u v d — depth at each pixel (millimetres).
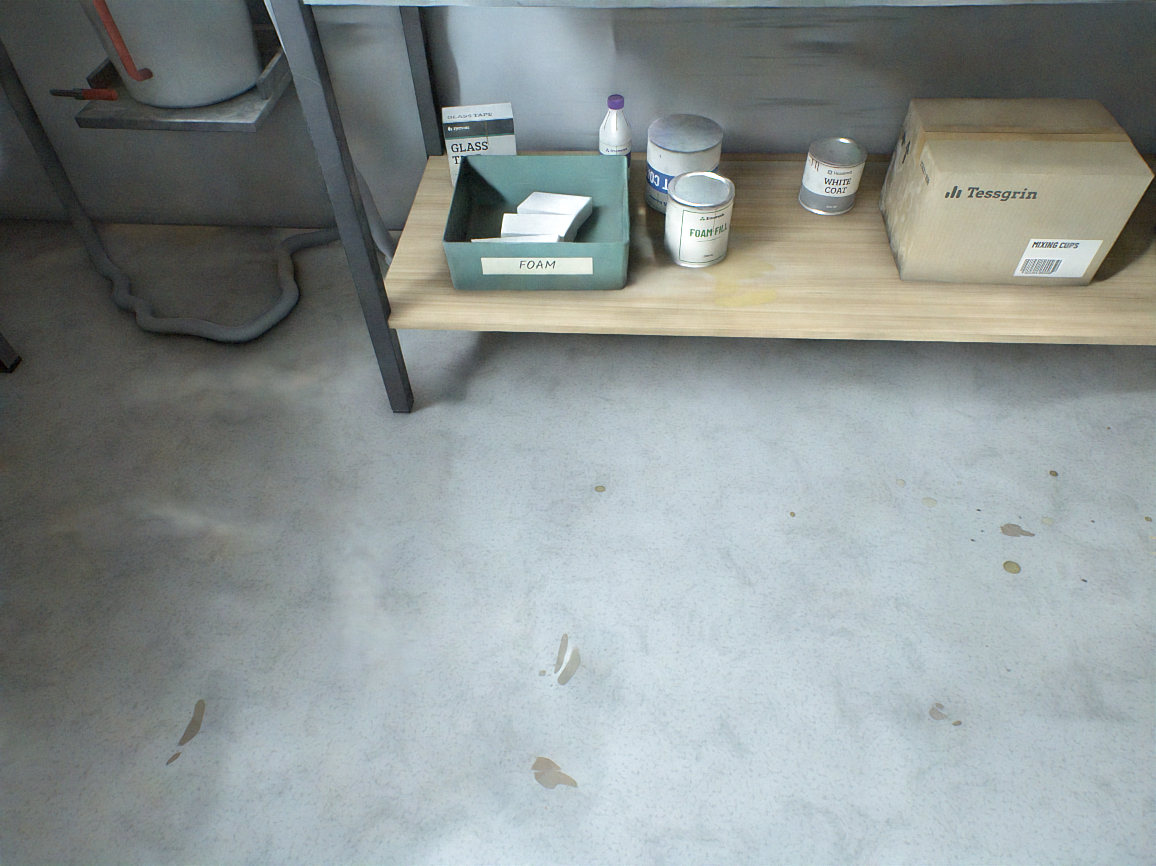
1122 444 1362
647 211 1478
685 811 981
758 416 1419
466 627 1152
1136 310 1263
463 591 1192
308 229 1832
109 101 1357
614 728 1050
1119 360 1498
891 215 1391
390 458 1369
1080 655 1110
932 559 1215
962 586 1184
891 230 1385
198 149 1711
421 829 973
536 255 1266
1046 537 1239
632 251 1396
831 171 1397
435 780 1011
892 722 1051
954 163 1191
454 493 1315
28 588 1211
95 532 1277
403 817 983
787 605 1167
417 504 1302
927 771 1009
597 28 1476
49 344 1580
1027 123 1264
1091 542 1232
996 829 965
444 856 953
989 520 1262
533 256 1267
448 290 1331
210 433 1415
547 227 1368
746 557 1223
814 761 1019
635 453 1367
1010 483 1310
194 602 1189
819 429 1396
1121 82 1503
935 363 1502
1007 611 1156
